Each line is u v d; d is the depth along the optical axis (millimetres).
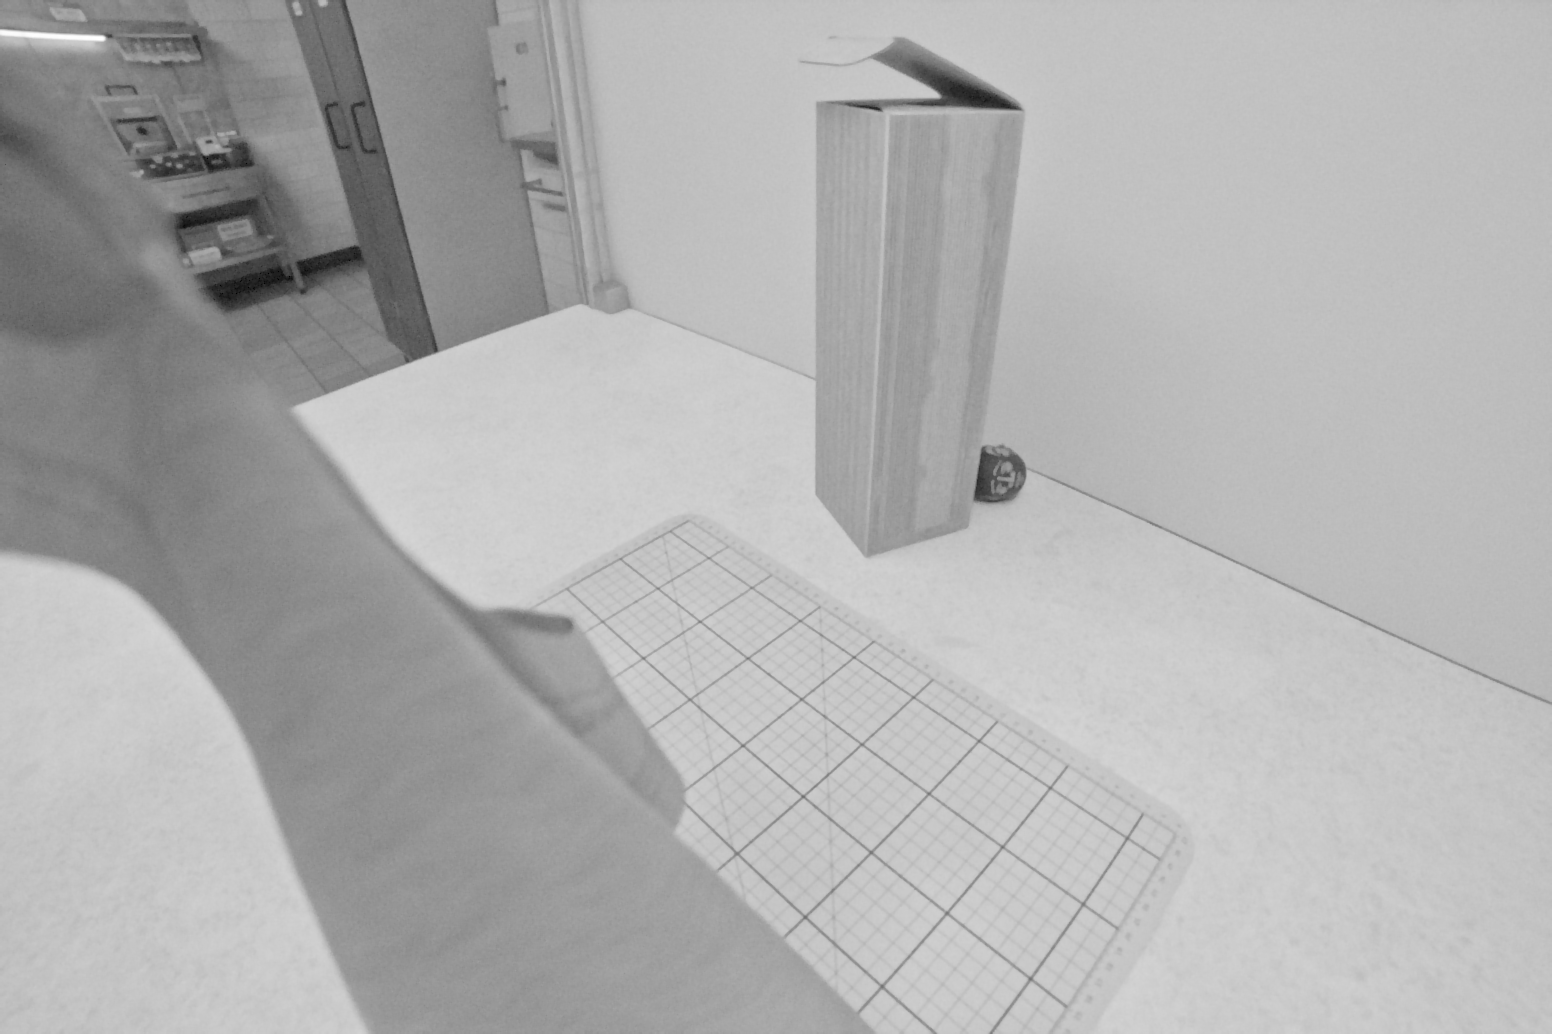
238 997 295
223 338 58
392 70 1861
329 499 69
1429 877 328
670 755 413
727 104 715
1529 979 290
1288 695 431
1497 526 395
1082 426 596
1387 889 324
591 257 992
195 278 3891
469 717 85
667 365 859
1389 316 393
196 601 71
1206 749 403
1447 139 339
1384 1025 277
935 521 566
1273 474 490
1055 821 370
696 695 450
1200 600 508
